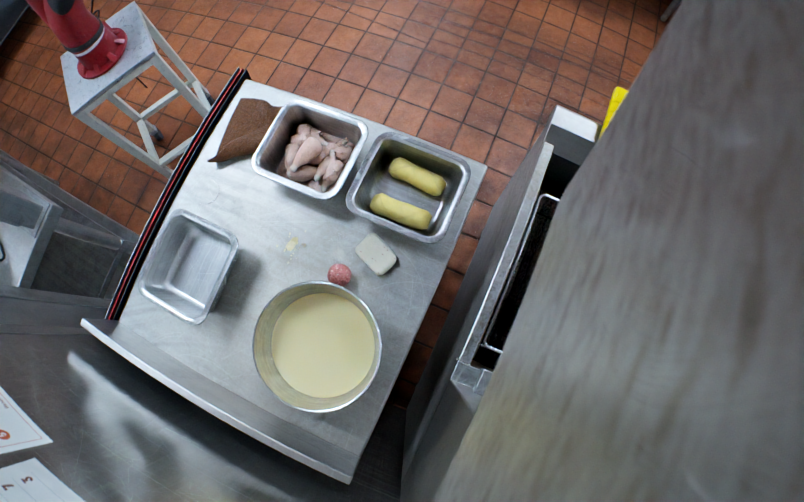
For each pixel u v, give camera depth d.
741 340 0.053
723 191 0.072
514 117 1.700
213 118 0.756
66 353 0.493
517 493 0.109
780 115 0.057
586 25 1.817
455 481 0.179
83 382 0.450
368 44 1.779
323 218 0.698
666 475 0.055
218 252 0.686
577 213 0.182
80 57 0.911
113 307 0.655
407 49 1.772
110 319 0.658
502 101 1.715
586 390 0.101
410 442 0.733
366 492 0.577
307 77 1.743
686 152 0.094
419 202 0.703
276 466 0.533
